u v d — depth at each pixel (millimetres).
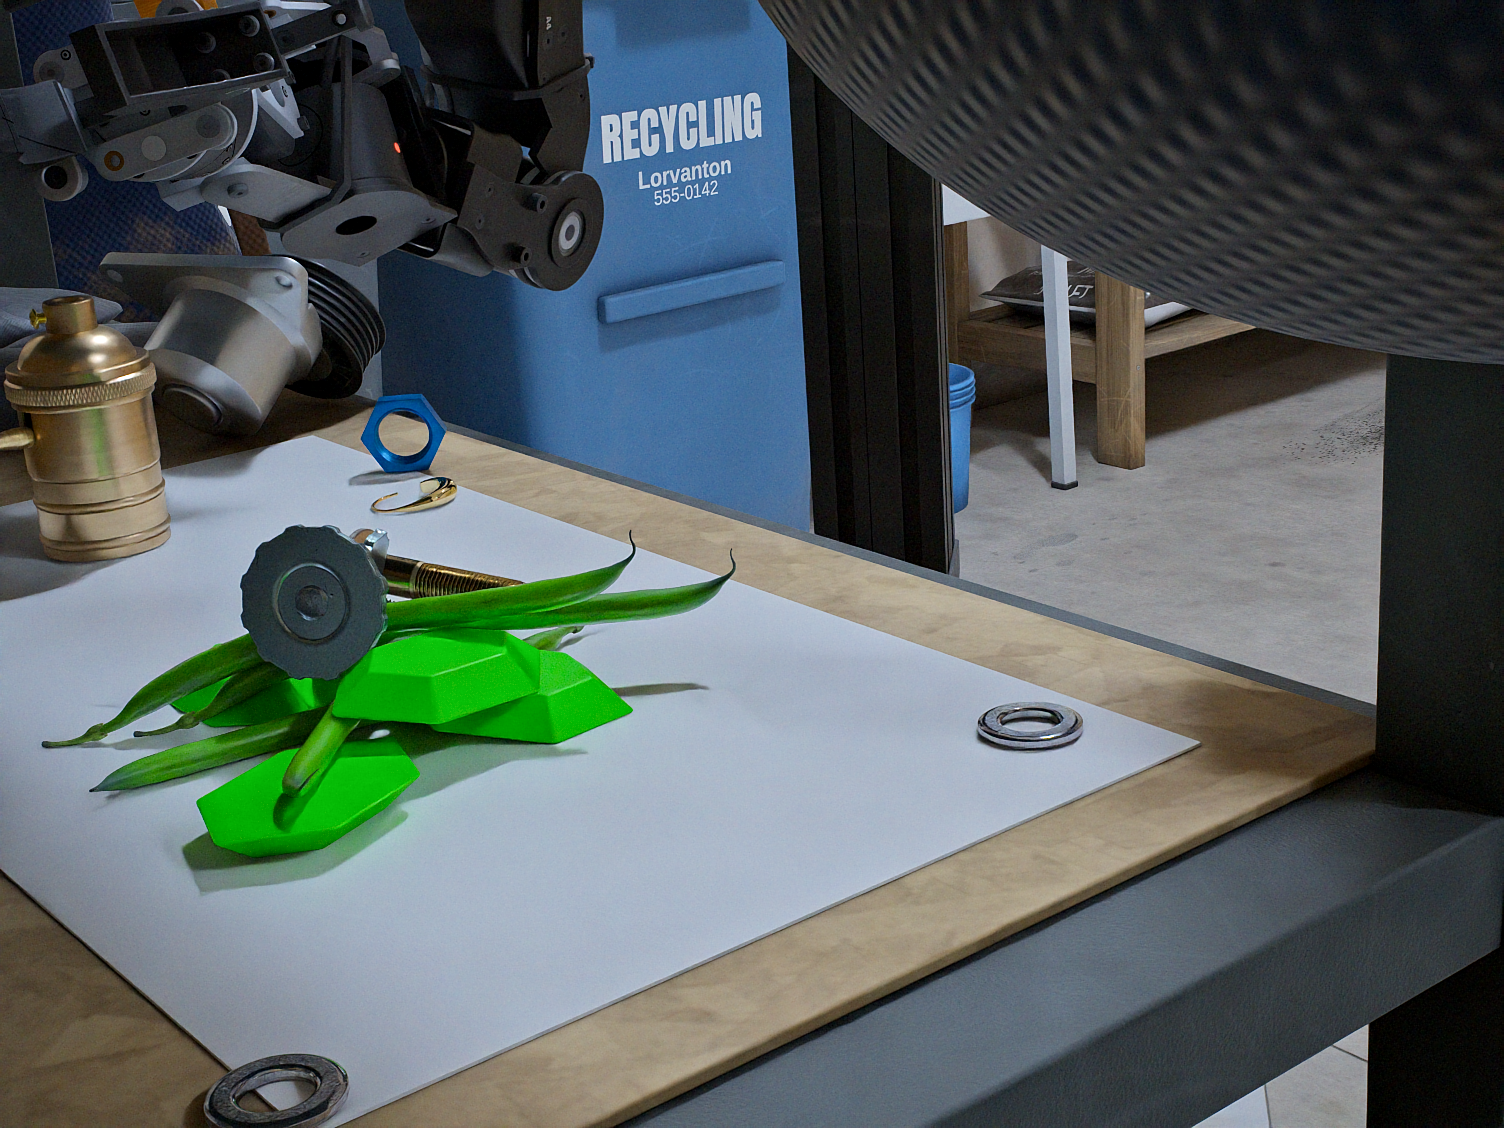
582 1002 389
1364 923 422
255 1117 355
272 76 723
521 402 2928
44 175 742
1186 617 3201
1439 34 102
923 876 429
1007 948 408
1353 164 114
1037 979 396
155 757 495
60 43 1165
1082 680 523
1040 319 4208
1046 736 483
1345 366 4594
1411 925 433
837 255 956
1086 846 438
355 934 420
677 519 673
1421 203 117
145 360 665
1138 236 144
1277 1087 2002
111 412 656
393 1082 367
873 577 607
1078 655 539
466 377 3021
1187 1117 399
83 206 1189
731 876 433
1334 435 4089
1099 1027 379
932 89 135
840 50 142
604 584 507
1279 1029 412
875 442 972
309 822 451
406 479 735
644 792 475
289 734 509
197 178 810
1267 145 115
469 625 531
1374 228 123
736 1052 372
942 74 131
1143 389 3927
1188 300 162
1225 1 107
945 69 130
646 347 2978
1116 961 400
